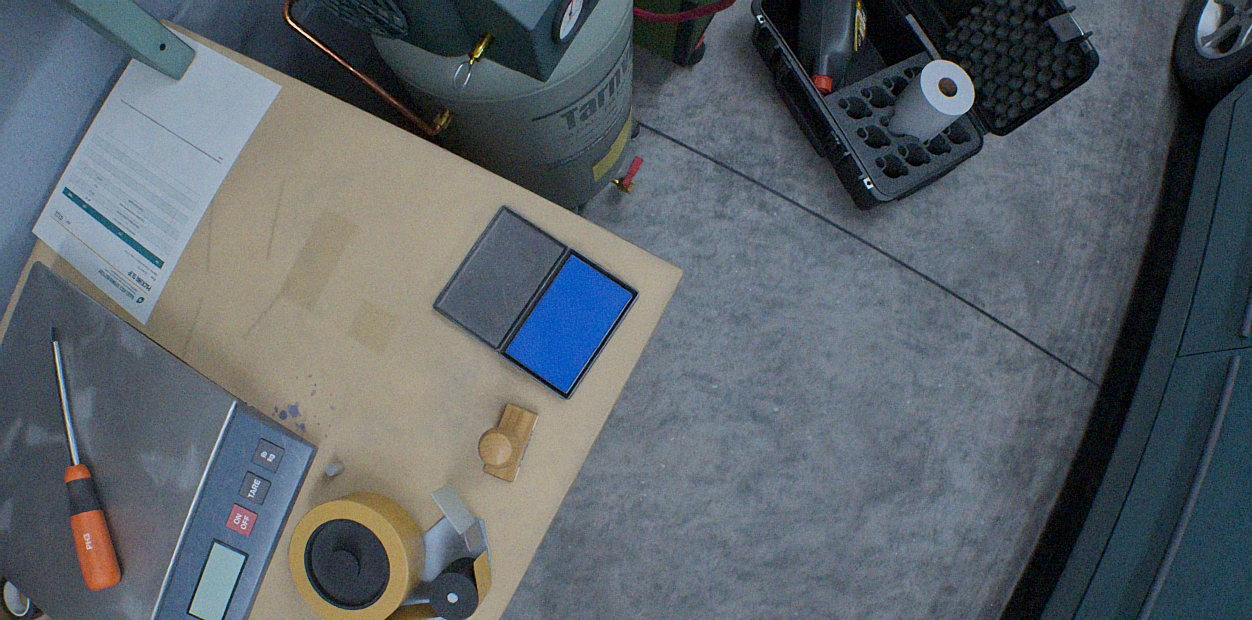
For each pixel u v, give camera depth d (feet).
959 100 3.804
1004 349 4.642
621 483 4.541
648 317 1.810
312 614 1.723
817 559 4.494
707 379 4.611
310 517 1.573
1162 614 2.739
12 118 1.611
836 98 4.267
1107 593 3.243
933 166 4.228
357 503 1.580
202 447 1.579
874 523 4.519
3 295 1.866
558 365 1.750
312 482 1.760
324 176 1.845
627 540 4.504
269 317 1.804
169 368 1.598
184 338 1.797
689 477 4.547
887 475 4.552
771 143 4.777
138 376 1.596
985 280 4.691
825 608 4.459
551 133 2.885
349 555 1.546
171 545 1.552
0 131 1.589
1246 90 3.656
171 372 1.597
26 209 1.823
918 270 4.694
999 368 4.628
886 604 4.460
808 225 4.719
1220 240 3.524
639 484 4.541
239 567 1.630
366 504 1.594
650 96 4.806
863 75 4.812
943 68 3.820
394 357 1.796
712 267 4.685
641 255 1.826
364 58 3.458
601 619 4.448
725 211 4.724
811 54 4.321
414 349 1.798
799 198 4.738
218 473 1.608
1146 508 3.264
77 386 1.591
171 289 1.811
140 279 1.812
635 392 4.601
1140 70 4.896
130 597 1.535
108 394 1.590
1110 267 4.712
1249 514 2.482
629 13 2.549
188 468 1.573
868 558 4.494
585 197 4.039
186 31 1.897
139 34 1.607
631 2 2.489
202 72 1.880
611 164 3.842
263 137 1.857
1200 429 3.082
